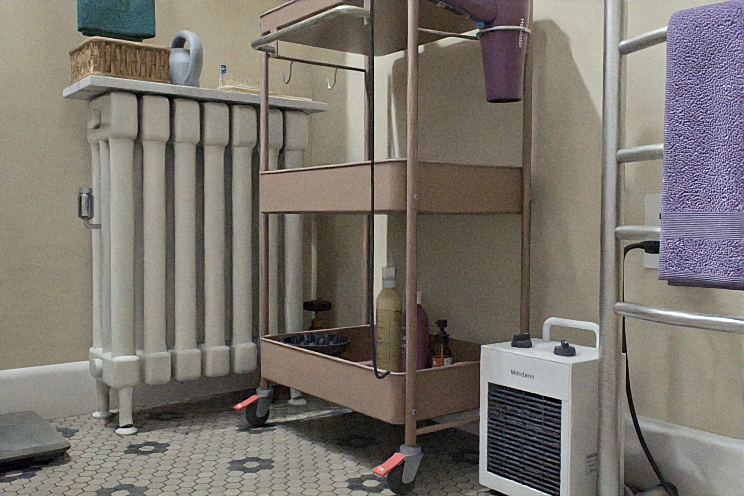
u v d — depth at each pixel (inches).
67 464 48.73
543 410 40.20
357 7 44.17
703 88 32.30
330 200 48.78
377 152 65.90
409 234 43.24
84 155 61.15
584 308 48.36
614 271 37.84
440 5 40.87
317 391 50.51
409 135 43.05
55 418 60.01
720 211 31.61
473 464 49.20
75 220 60.88
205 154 59.57
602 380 38.31
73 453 51.01
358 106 68.07
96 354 58.29
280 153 65.59
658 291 44.07
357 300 68.78
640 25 44.69
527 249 49.33
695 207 32.68
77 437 54.73
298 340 57.63
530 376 40.77
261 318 57.89
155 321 57.02
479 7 41.94
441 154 59.15
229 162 62.92
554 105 50.01
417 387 44.61
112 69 54.17
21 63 58.02
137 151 58.26
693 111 32.61
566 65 49.15
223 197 60.34
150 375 56.57
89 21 58.21
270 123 62.10
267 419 58.20
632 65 45.18
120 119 54.48
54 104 59.60
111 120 54.36
